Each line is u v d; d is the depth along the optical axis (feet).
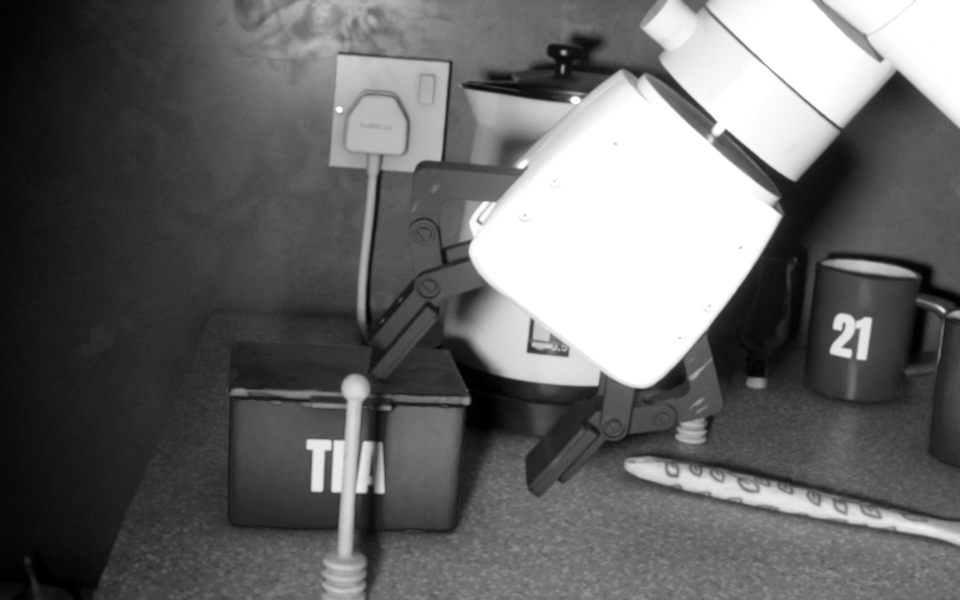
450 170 1.958
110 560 2.217
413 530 2.491
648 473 2.858
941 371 3.177
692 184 1.931
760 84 1.859
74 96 3.690
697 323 2.011
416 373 2.561
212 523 2.426
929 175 4.148
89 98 3.699
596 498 2.769
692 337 2.019
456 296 3.231
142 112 3.732
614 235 1.946
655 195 1.932
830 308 3.599
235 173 3.806
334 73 3.803
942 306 3.607
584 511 2.694
